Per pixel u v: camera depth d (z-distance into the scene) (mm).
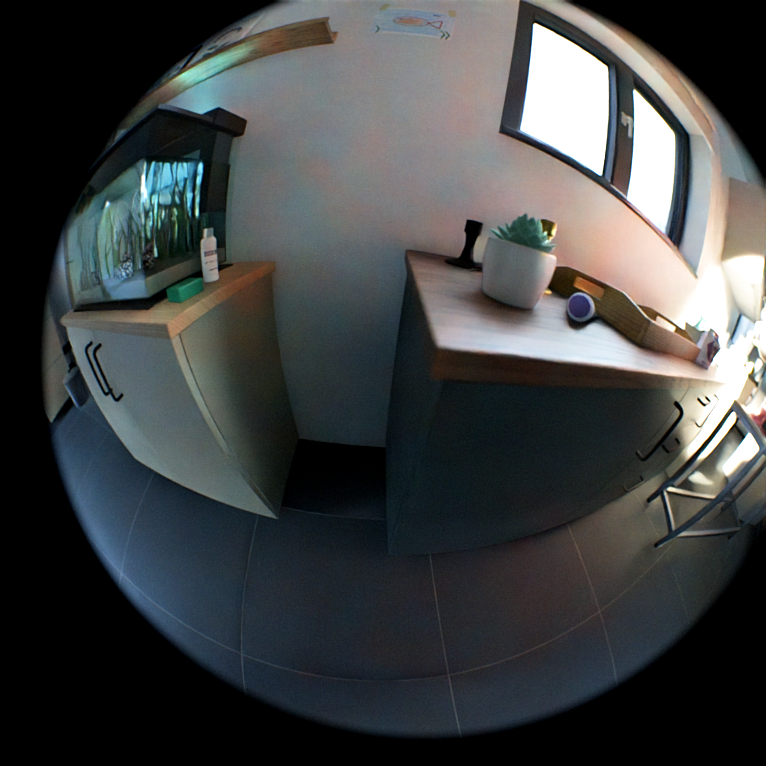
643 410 241
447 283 268
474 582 514
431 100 312
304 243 472
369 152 378
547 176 427
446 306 193
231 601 247
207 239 266
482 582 514
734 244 374
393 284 559
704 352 333
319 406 744
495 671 202
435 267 350
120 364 184
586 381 165
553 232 337
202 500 491
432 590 484
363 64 227
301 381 682
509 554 607
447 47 206
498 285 233
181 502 431
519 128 451
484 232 508
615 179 518
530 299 231
